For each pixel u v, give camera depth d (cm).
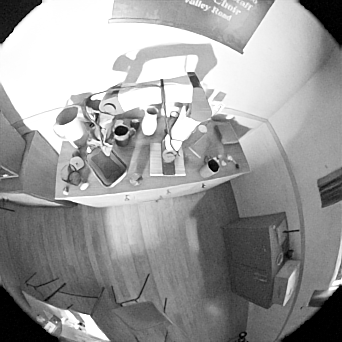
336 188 31.4
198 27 28.0
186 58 44.6
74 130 44.5
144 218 127.7
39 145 54.5
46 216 90.8
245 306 89.2
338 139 30.8
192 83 24.2
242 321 68.7
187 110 35.9
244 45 34.1
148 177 61.5
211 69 51.6
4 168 22.7
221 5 16.0
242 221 129.8
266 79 55.5
